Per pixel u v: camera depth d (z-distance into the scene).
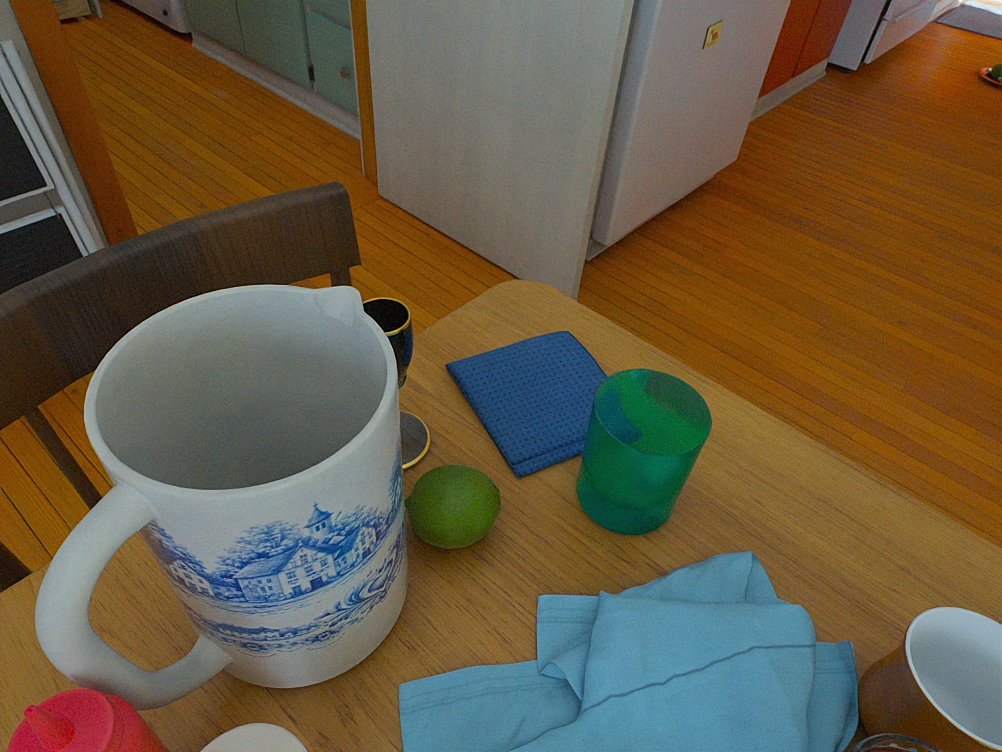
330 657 0.430
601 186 1.866
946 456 1.626
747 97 2.143
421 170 2.061
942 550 0.558
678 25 1.612
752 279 2.082
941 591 0.532
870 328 1.946
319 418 0.475
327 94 2.561
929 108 3.044
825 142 2.759
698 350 1.840
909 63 3.416
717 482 0.593
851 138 2.798
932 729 0.394
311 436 0.490
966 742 0.380
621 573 0.527
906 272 2.150
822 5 2.787
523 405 0.634
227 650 0.415
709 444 0.623
